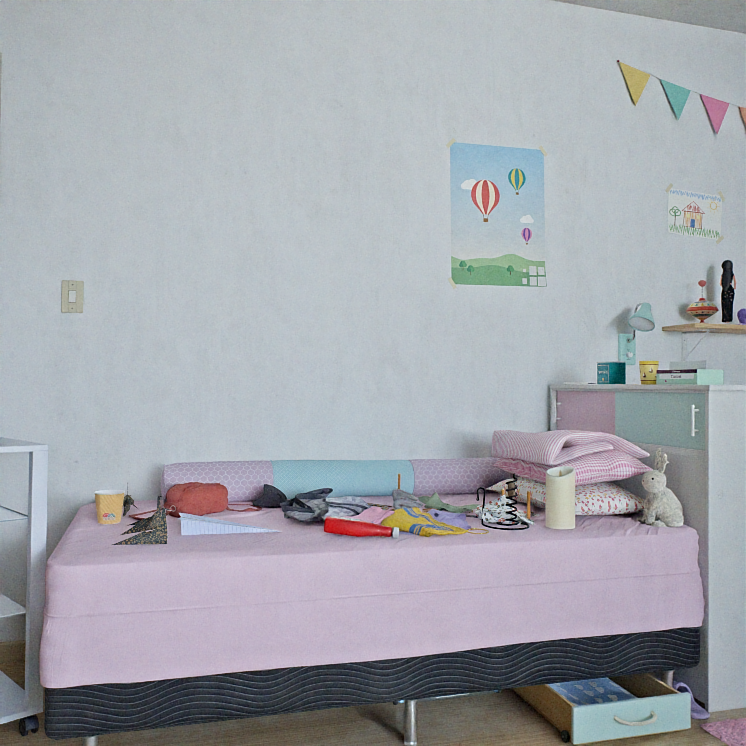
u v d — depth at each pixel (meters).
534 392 3.227
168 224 2.813
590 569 2.166
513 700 2.347
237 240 2.884
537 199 3.245
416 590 2.016
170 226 2.815
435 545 2.044
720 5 3.310
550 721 2.169
